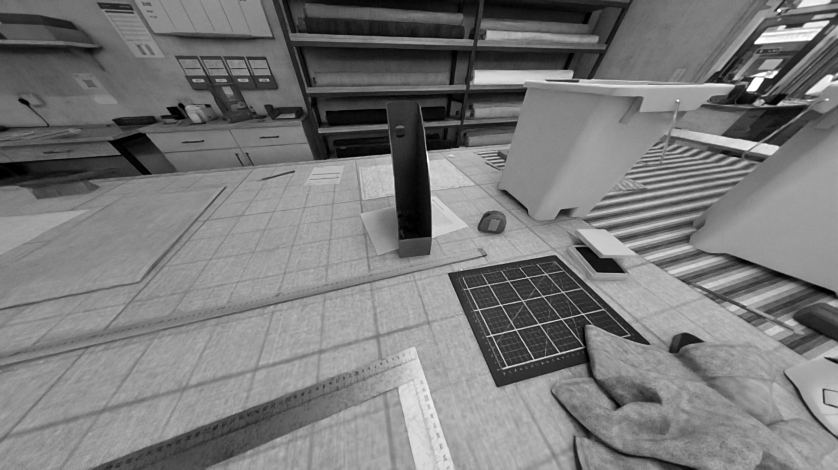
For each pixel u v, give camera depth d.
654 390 0.222
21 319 0.358
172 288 0.409
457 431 0.246
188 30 1.568
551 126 0.490
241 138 1.773
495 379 0.285
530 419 0.254
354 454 0.231
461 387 0.280
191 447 0.234
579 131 0.425
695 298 0.390
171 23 1.526
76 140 1.404
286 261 0.467
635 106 0.368
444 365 0.301
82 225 0.568
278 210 0.638
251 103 1.966
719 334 0.337
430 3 1.821
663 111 0.370
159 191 0.740
